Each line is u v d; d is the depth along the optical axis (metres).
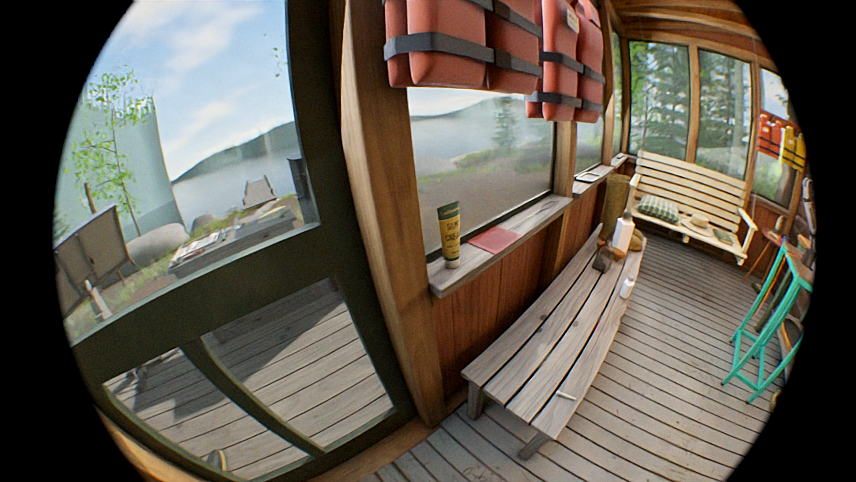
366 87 0.300
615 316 0.755
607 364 0.967
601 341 0.675
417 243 0.459
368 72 0.292
